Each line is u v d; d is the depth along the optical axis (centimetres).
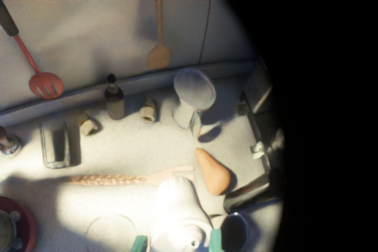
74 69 49.5
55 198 57.7
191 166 44.3
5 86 54.1
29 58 39.7
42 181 60.2
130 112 55.1
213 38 34.3
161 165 48.9
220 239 14.4
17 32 33.8
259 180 23.5
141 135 52.6
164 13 31.9
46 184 59.6
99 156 55.9
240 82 41.6
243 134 39.7
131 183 50.3
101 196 53.3
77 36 40.2
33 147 63.6
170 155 48.4
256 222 33.4
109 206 51.9
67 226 54.8
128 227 48.8
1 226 49.2
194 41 36.9
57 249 54.2
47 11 34.7
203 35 34.4
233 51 35.8
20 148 64.6
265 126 33.8
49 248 55.0
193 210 18.2
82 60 46.7
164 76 47.9
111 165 54.1
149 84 51.3
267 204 32.5
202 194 42.7
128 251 47.4
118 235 49.3
